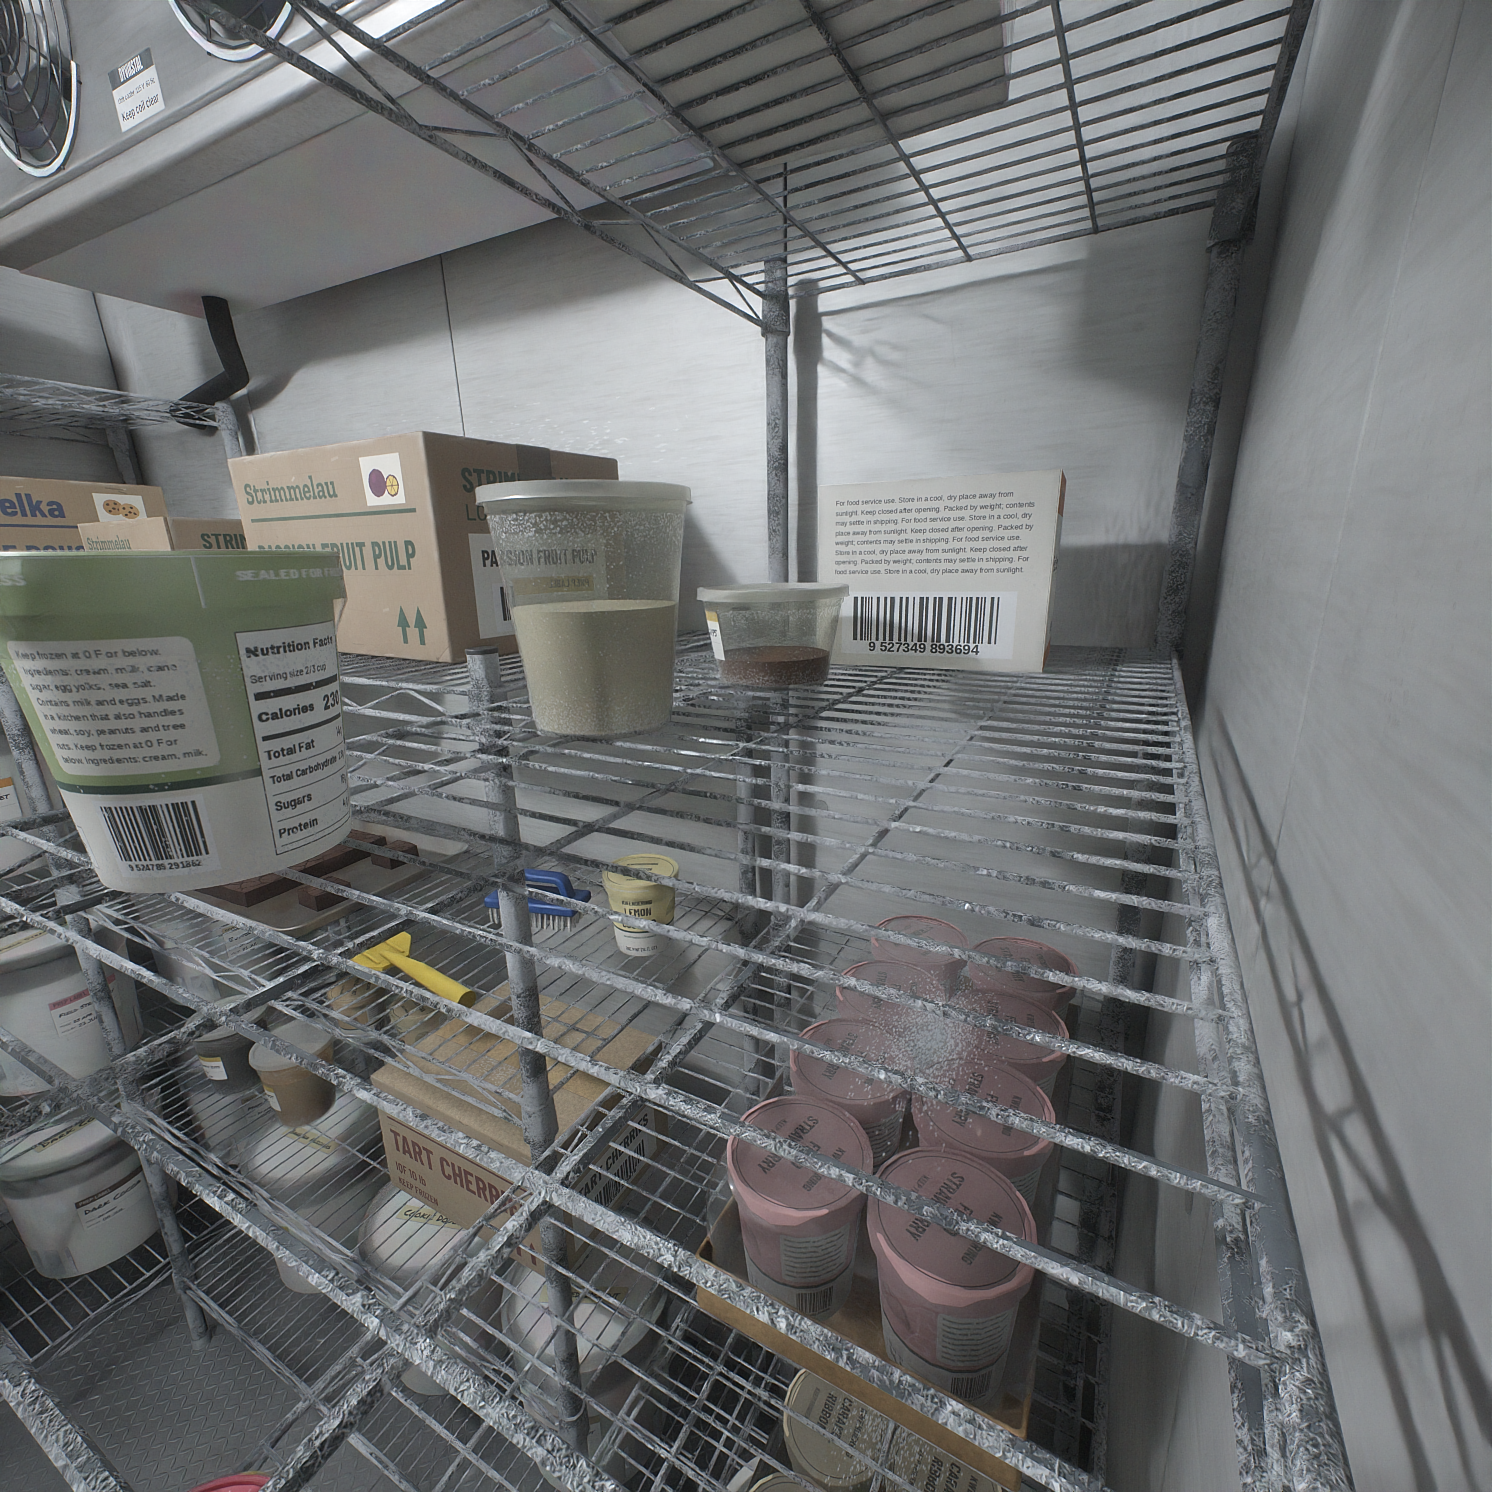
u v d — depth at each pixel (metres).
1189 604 0.725
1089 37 0.657
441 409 1.148
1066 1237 0.977
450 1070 0.743
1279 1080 0.244
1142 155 0.659
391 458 0.698
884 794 0.941
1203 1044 0.198
